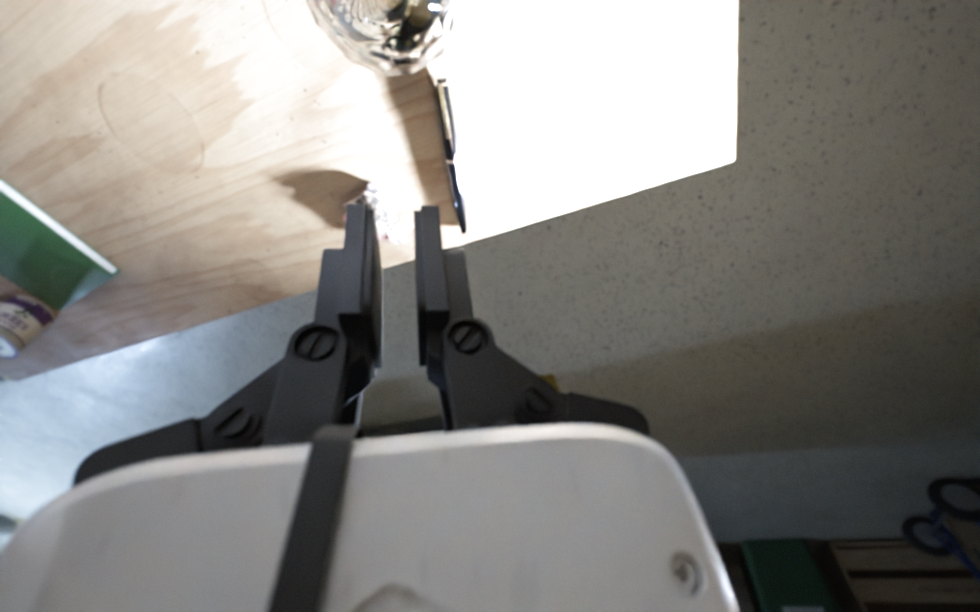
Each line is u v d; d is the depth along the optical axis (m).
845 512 2.212
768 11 0.814
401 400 1.890
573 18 0.282
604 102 0.316
